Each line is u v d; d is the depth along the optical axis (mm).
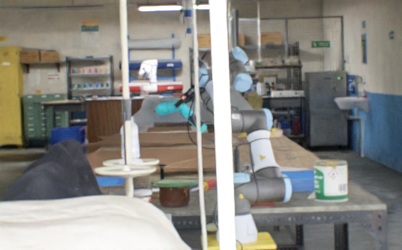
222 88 443
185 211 3016
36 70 16574
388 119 11356
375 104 12125
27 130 16218
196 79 2041
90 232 1299
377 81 11949
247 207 2901
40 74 16582
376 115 12082
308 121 14135
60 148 2302
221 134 444
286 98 13939
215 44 442
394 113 11011
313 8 16601
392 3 10933
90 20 16546
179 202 3094
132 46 16362
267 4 16585
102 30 16561
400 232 6834
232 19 13334
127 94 2079
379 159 11977
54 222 1362
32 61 16295
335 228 4013
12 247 1291
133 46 16363
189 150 5004
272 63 14255
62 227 1331
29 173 2015
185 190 3105
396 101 10884
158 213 1538
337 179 3105
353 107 12672
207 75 3138
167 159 4503
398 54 10703
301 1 16591
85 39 16561
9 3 16513
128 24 16563
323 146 14893
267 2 16583
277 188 2924
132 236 1293
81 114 16628
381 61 11662
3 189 10319
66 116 16369
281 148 5383
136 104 12408
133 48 16406
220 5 441
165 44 16362
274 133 6386
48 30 16547
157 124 8010
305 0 16592
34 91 16595
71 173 2262
